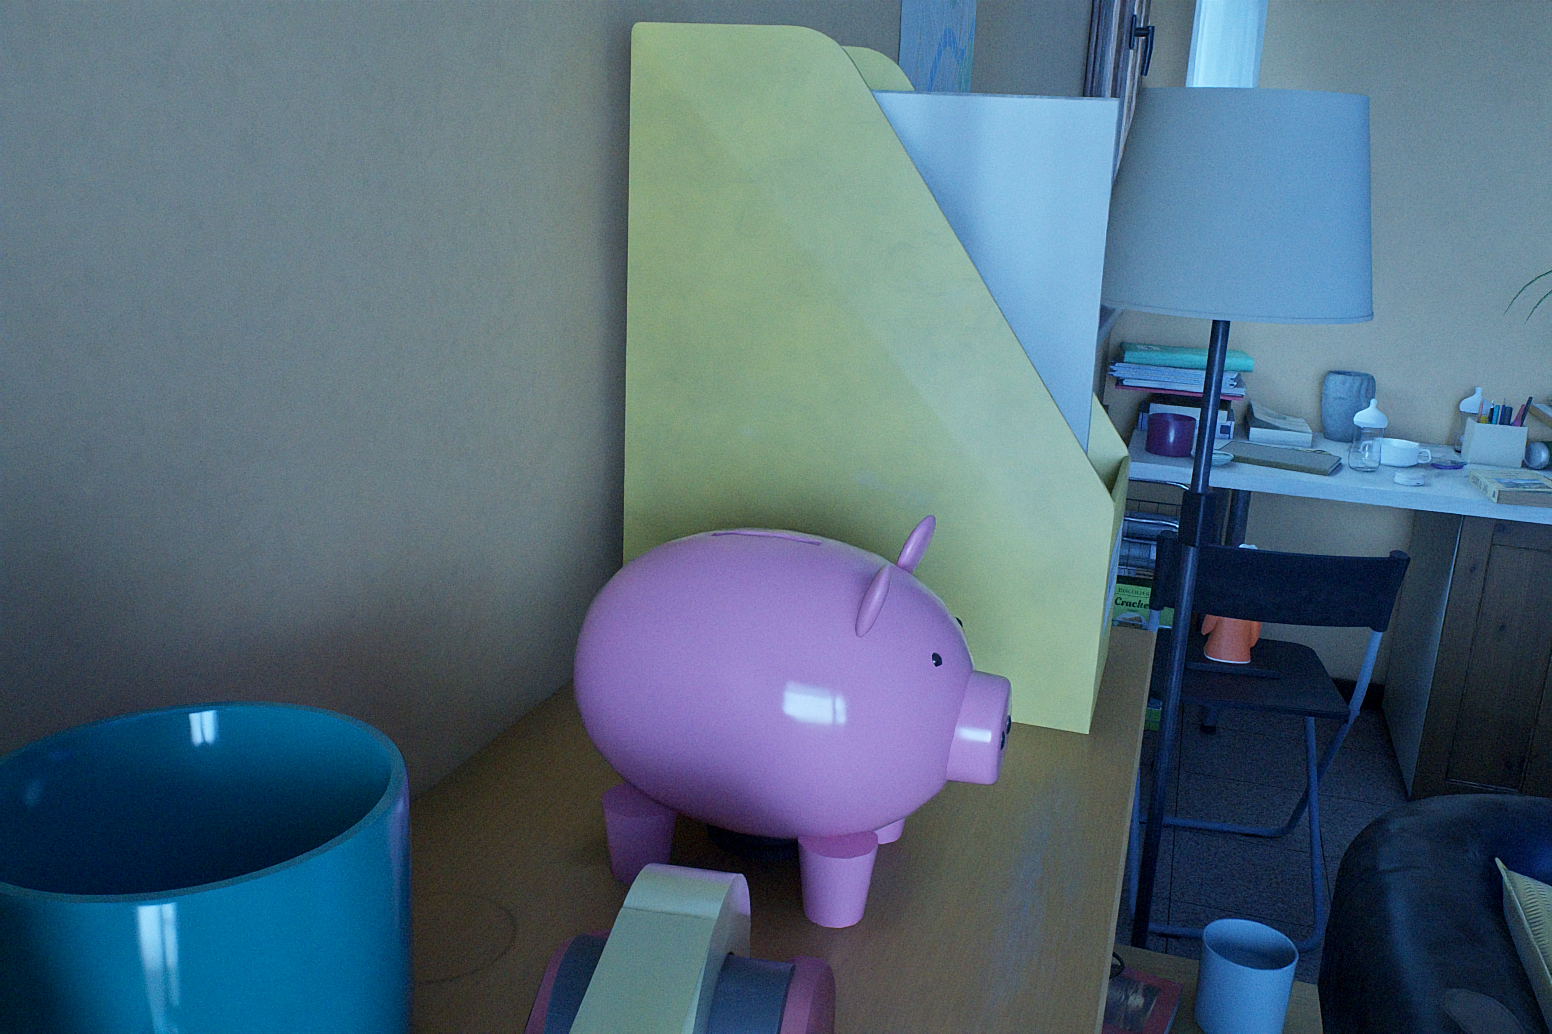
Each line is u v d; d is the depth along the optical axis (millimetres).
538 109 470
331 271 371
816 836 387
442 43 409
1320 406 3537
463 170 429
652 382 543
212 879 296
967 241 507
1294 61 3359
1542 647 2943
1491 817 1660
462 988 350
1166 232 1470
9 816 259
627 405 549
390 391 405
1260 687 2572
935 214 493
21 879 264
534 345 489
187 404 324
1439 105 3286
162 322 313
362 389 391
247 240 337
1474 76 3249
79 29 280
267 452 354
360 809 284
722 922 266
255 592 357
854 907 385
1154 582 2425
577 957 272
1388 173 3356
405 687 434
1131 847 2629
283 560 366
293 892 226
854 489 528
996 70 1368
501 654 495
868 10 870
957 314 499
